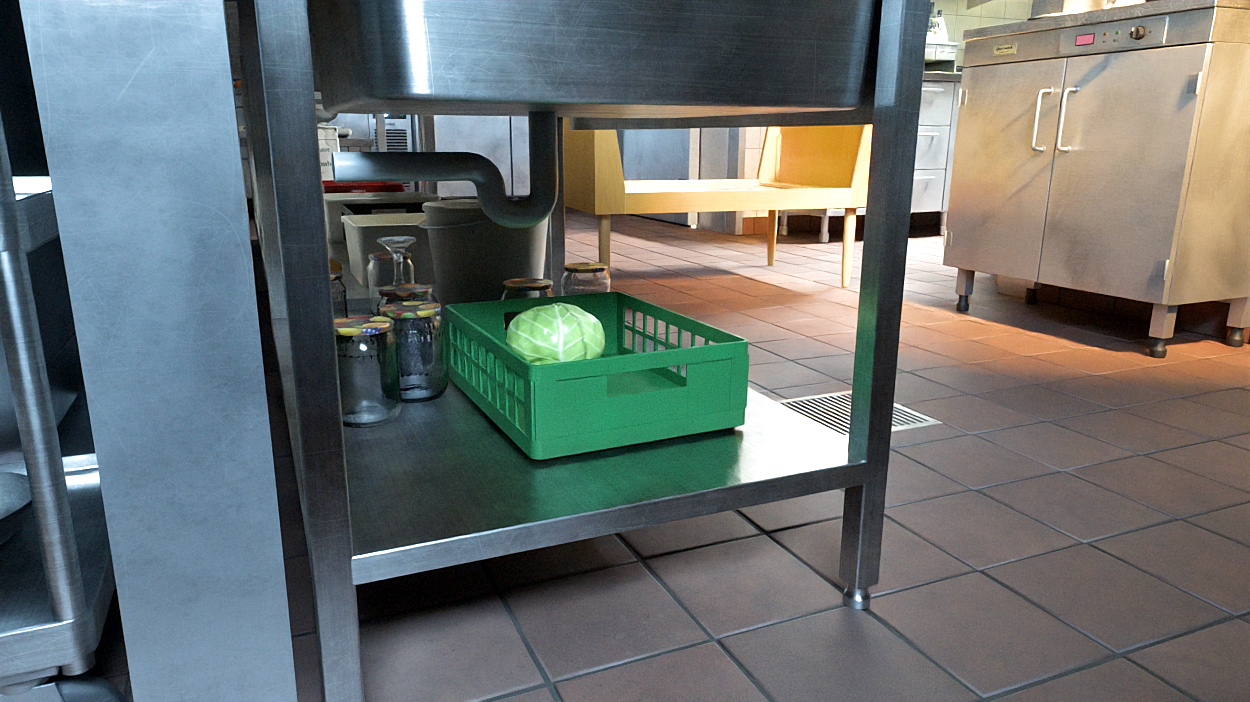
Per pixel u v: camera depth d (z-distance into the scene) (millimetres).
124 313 635
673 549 1200
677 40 814
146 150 617
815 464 984
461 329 1212
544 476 946
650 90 816
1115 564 1167
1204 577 1136
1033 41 2446
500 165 6249
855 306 2939
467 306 1308
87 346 630
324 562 756
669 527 1268
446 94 741
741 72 850
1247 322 2364
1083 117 2323
